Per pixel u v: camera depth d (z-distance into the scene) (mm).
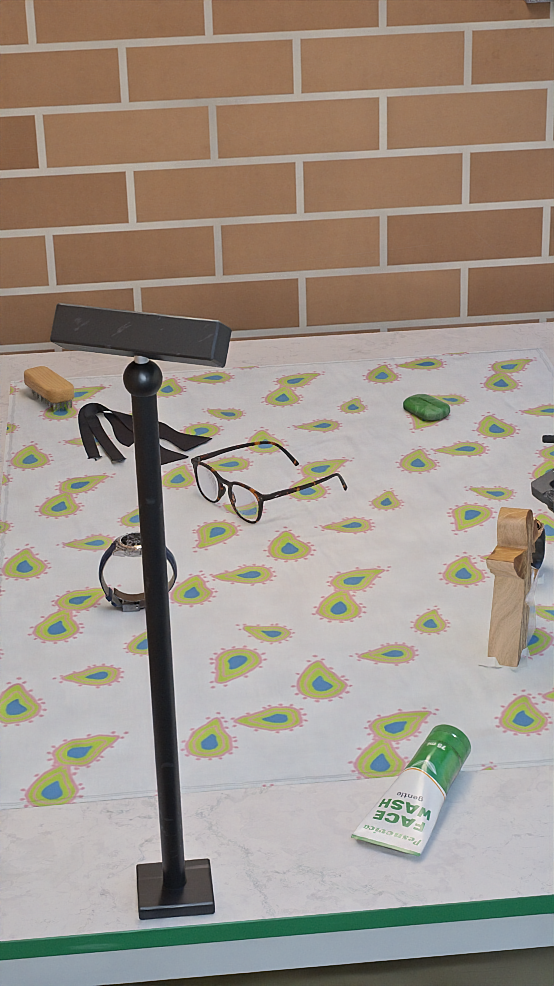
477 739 1670
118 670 1799
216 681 1775
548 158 2650
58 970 1462
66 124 2558
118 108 2556
